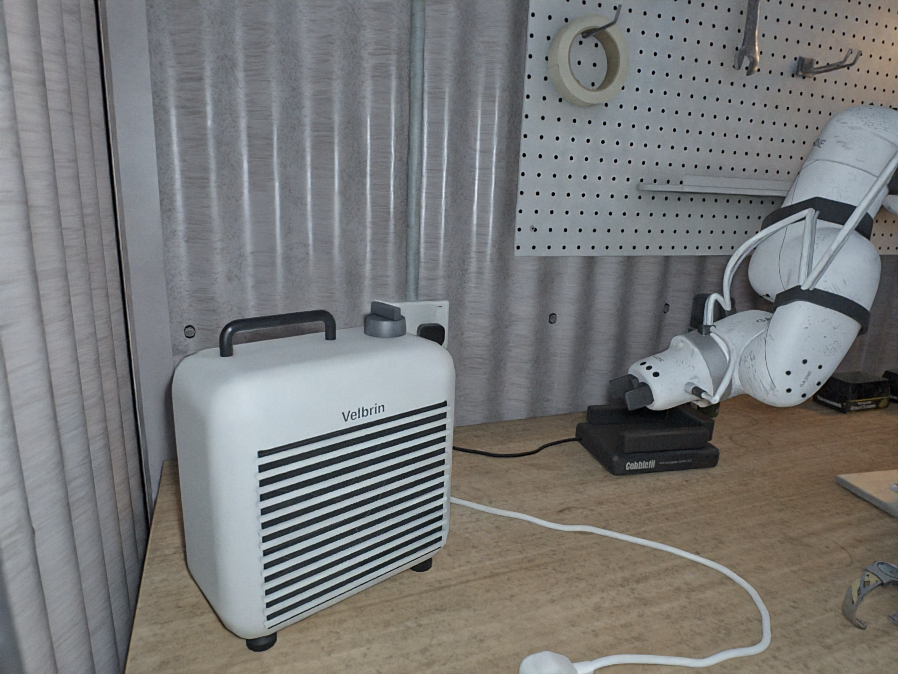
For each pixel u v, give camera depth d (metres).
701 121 0.895
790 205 0.561
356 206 0.779
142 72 0.643
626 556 0.585
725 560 0.583
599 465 0.780
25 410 0.349
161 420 0.742
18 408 0.344
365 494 0.462
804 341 0.512
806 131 0.976
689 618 0.501
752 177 0.958
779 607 0.517
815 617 0.505
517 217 0.825
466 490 0.703
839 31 0.949
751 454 0.829
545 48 0.778
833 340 0.514
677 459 0.761
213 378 0.407
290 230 0.749
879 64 0.998
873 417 0.988
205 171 0.694
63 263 0.417
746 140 0.935
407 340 0.506
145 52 0.639
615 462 0.743
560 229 0.854
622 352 1.000
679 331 1.022
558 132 0.815
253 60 0.692
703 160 0.915
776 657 0.459
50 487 0.371
